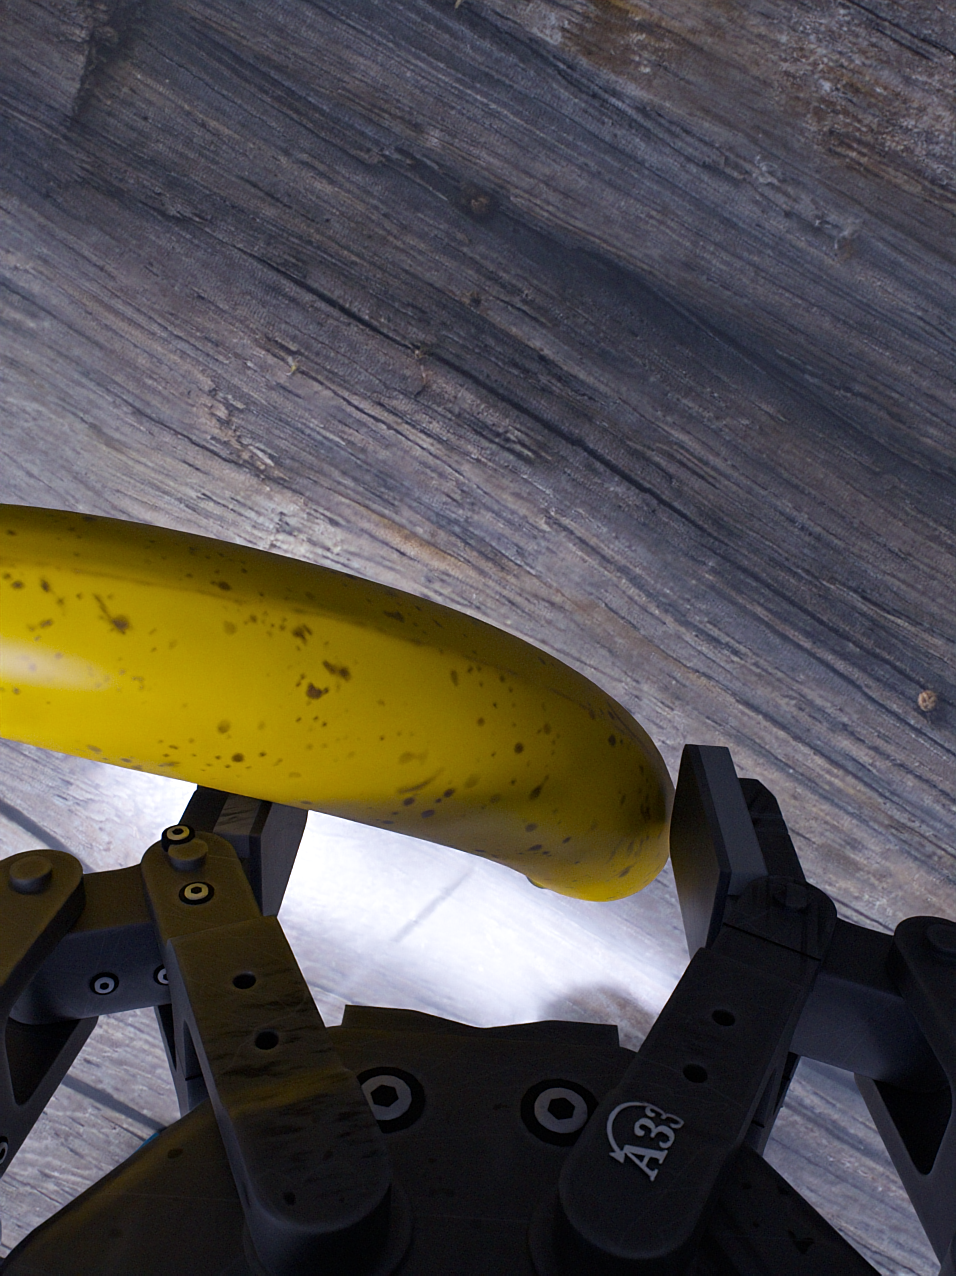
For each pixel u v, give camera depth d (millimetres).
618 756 171
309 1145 96
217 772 143
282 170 346
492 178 340
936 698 339
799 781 345
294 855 180
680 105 333
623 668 348
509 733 154
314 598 144
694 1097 107
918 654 339
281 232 348
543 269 341
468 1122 110
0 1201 385
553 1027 124
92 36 349
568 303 341
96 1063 377
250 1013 113
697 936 162
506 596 350
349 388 350
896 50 325
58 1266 94
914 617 338
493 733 153
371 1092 112
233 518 357
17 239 357
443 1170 105
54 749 141
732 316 336
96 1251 95
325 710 141
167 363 355
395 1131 108
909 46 325
